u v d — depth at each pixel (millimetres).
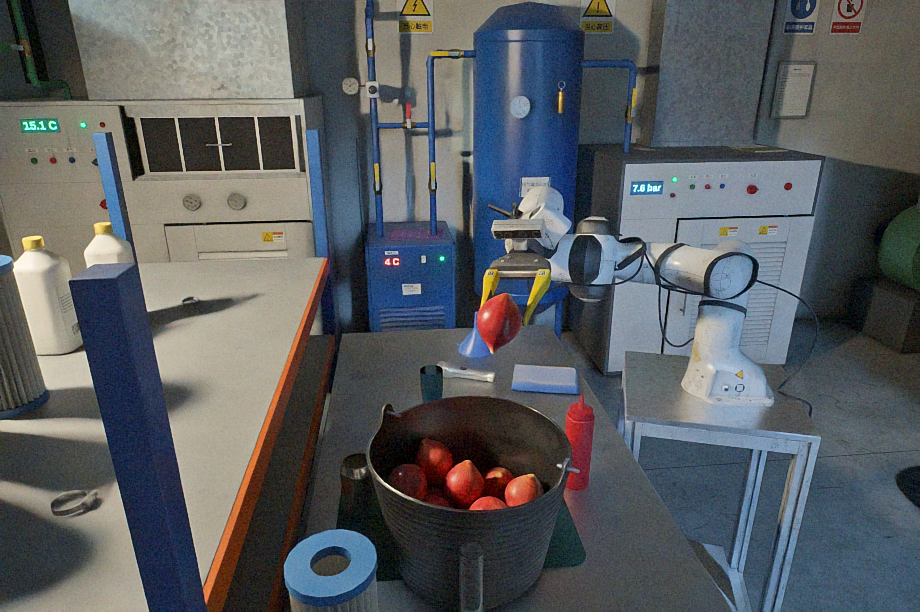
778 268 3320
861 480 2647
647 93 3618
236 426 982
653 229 3180
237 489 832
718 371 1536
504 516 858
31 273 1172
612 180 3186
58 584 677
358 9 3388
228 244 2933
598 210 3427
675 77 3467
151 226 2884
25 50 2518
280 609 1010
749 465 1850
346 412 1547
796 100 3821
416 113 3614
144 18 2642
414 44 3482
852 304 4229
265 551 1082
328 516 1182
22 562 708
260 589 1002
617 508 1199
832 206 4110
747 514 1910
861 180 4066
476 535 870
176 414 1018
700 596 996
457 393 1637
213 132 2798
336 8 3375
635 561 1069
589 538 1122
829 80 3808
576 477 1238
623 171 3055
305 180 2885
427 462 1073
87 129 2708
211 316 1434
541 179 3180
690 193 3133
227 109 2752
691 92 3507
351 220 3796
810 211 3240
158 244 2917
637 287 3287
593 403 1584
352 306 3994
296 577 711
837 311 4402
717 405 1541
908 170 4077
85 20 2621
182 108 2730
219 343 1288
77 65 3337
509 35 2953
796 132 3903
